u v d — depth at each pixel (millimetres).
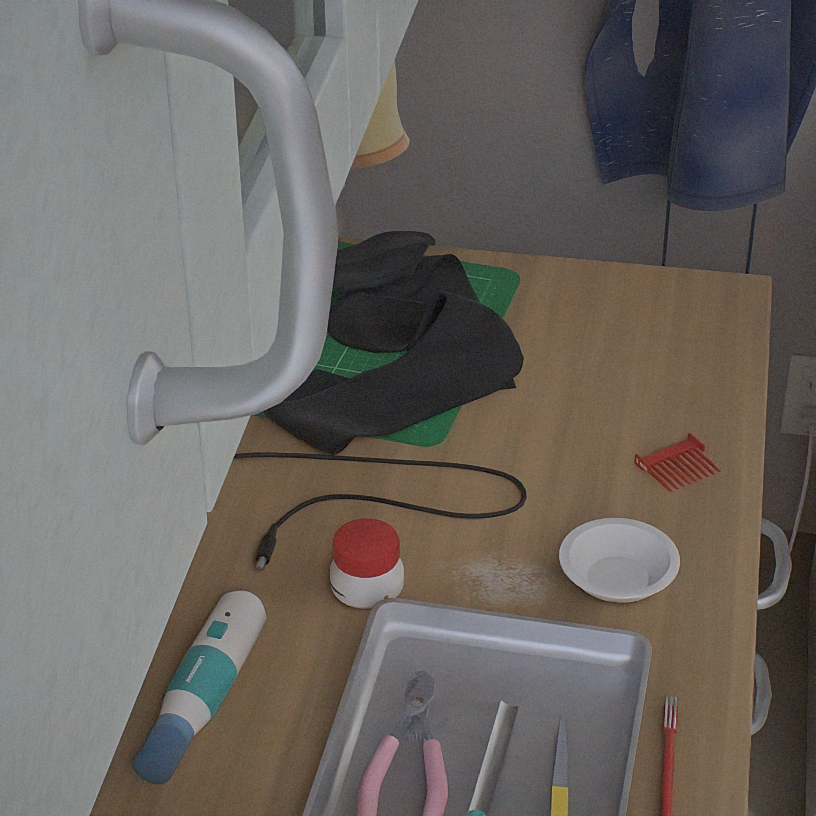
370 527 1214
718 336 1455
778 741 2261
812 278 2214
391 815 1077
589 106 2109
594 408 1383
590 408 1383
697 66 1953
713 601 1218
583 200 2206
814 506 2414
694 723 1133
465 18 2094
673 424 1367
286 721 1137
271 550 1251
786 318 2253
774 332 2268
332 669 1172
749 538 1266
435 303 1430
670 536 1269
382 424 1361
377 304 1481
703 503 1296
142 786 1097
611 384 1406
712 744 1119
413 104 2170
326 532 1275
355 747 1118
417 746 1119
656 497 1301
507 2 2073
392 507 1295
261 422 1373
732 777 1098
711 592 1224
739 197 2012
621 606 1215
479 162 2200
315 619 1207
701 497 1301
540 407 1384
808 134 2104
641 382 1408
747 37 1917
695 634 1194
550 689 1155
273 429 1366
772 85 1950
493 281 1514
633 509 1292
